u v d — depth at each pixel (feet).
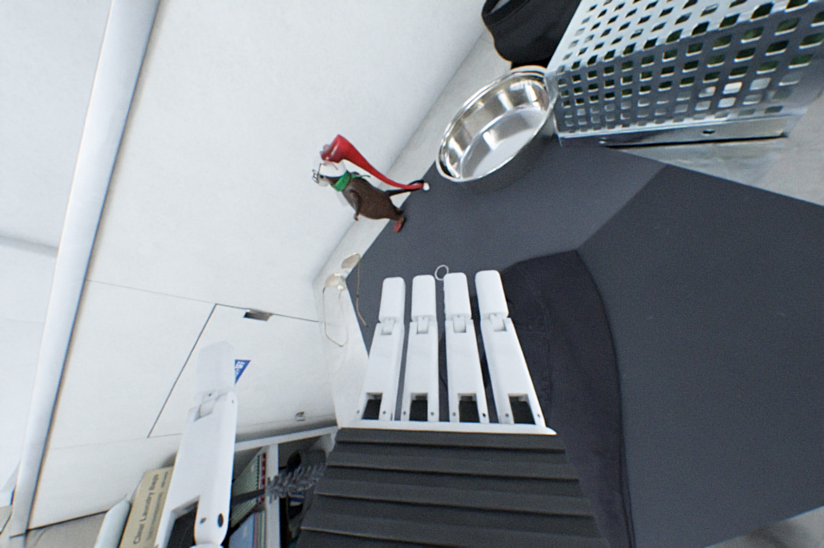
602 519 0.435
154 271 1.365
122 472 2.380
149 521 2.099
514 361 0.324
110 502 2.625
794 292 0.382
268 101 1.123
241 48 0.984
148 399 1.932
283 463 4.050
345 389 1.158
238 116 1.110
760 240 0.424
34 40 1.327
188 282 1.486
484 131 1.023
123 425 1.993
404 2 1.107
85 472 2.154
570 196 0.689
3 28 1.265
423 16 1.167
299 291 1.899
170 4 0.846
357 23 1.085
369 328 1.163
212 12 0.896
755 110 0.435
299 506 3.123
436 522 0.178
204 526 0.218
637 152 0.612
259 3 0.931
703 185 0.500
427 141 1.342
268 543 2.329
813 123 0.425
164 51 0.905
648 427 0.449
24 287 1.902
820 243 0.379
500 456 0.213
